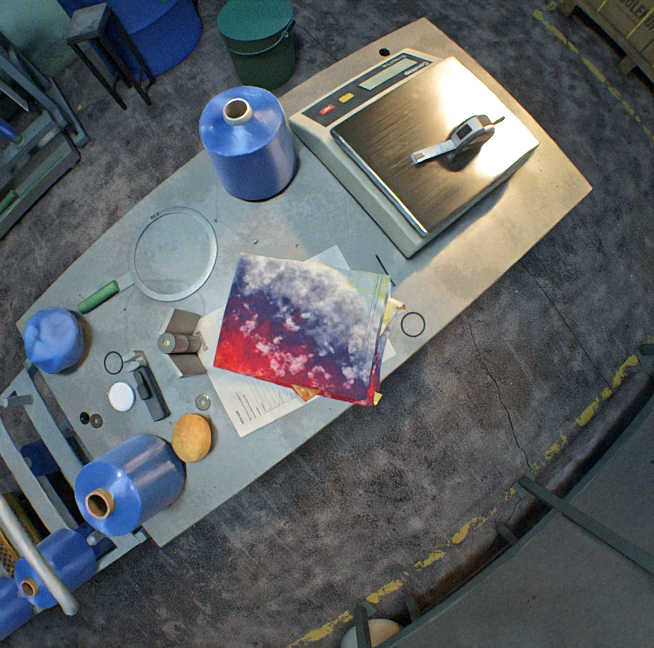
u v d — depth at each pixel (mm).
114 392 566
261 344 575
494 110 503
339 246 600
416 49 638
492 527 1317
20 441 1344
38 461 1035
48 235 1427
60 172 1402
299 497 1333
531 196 609
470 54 1507
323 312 578
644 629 506
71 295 594
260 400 578
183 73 1496
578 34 1535
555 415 1357
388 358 584
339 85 628
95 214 1434
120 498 413
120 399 565
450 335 1387
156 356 584
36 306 592
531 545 992
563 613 693
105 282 596
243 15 1159
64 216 1435
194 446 515
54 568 555
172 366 475
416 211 487
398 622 1279
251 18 1156
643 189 1449
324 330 577
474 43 1514
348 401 574
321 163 613
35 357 497
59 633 1254
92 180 1449
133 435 572
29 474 698
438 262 598
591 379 1369
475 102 504
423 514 1325
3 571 671
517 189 610
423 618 1007
